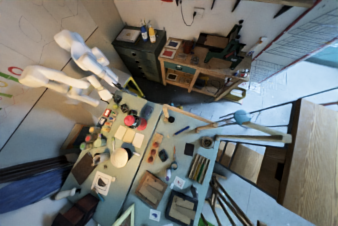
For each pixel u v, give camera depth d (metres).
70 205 0.690
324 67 1.682
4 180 0.617
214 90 1.560
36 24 0.650
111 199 0.678
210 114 1.652
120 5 1.126
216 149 0.748
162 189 0.689
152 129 0.809
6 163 0.745
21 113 0.737
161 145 0.804
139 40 1.225
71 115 1.147
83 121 1.340
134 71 1.812
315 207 0.460
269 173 0.616
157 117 0.836
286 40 0.834
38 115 0.848
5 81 0.614
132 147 0.781
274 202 1.185
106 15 1.095
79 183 0.719
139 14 1.152
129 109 0.857
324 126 0.570
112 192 0.692
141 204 0.686
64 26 0.794
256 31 0.870
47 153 1.024
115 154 0.677
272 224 1.119
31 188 0.643
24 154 0.839
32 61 0.698
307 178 0.502
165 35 1.265
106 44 1.244
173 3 0.923
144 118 0.847
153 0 0.960
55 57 0.817
